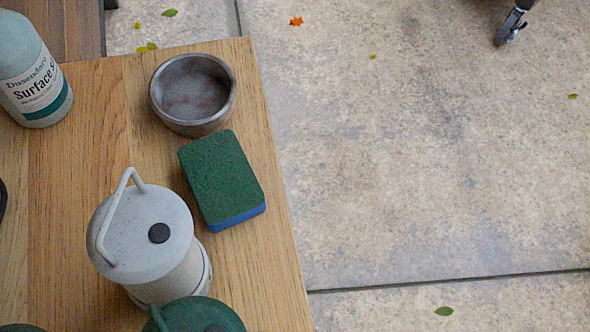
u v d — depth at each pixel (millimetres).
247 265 571
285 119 1696
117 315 548
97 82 666
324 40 1827
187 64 652
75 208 596
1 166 616
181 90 653
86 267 568
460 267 1502
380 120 1698
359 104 1722
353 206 1575
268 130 640
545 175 1624
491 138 1675
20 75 554
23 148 626
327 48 1814
